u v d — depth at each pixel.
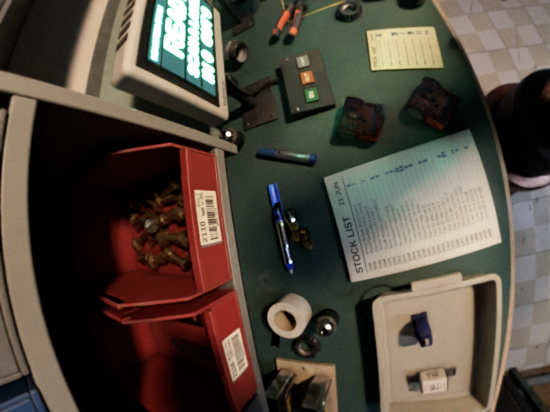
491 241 0.259
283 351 0.455
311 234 0.426
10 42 0.102
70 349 0.165
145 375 0.202
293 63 0.408
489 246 0.268
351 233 0.378
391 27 0.331
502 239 0.256
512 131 0.374
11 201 0.056
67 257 0.193
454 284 0.262
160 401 0.159
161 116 0.371
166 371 0.214
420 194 0.321
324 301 0.412
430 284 0.281
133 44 0.154
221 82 0.288
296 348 0.419
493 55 0.729
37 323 0.056
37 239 0.164
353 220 0.376
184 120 0.429
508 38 0.660
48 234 0.176
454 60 0.281
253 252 0.488
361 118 0.345
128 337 0.228
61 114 0.086
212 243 0.177
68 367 0.154
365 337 0.371
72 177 0.184
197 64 0.236
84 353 0.178
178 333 0.234
